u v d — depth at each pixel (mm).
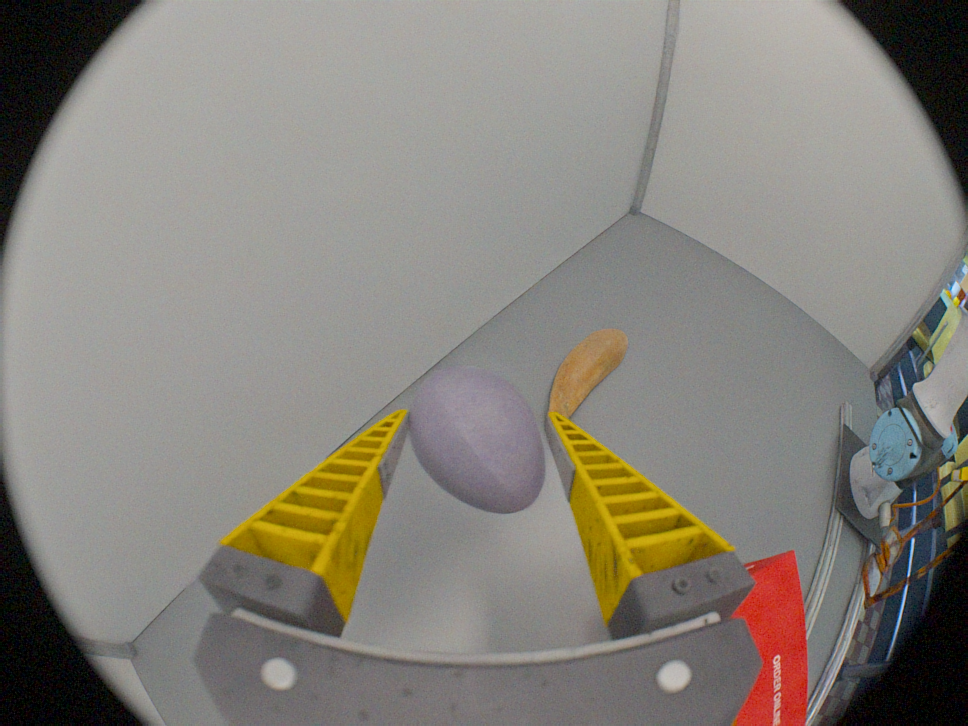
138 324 134
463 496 141
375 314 328
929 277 221
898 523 664
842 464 311
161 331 153
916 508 522
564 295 557
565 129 380
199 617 219
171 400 178
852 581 207
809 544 272
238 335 213
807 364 469
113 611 121
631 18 299
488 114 277
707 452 380
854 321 455
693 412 418
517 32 221
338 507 86
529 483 142
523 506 147
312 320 268
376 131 209
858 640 393
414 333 395
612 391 442
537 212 451
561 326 513
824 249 448
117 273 106
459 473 134
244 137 136
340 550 68
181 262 146
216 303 184
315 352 290
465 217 348
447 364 469
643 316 530
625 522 78
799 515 303
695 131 525
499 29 207
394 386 420
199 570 256
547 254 547
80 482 103
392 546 320
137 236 109
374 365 369
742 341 501
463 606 282
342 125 185
